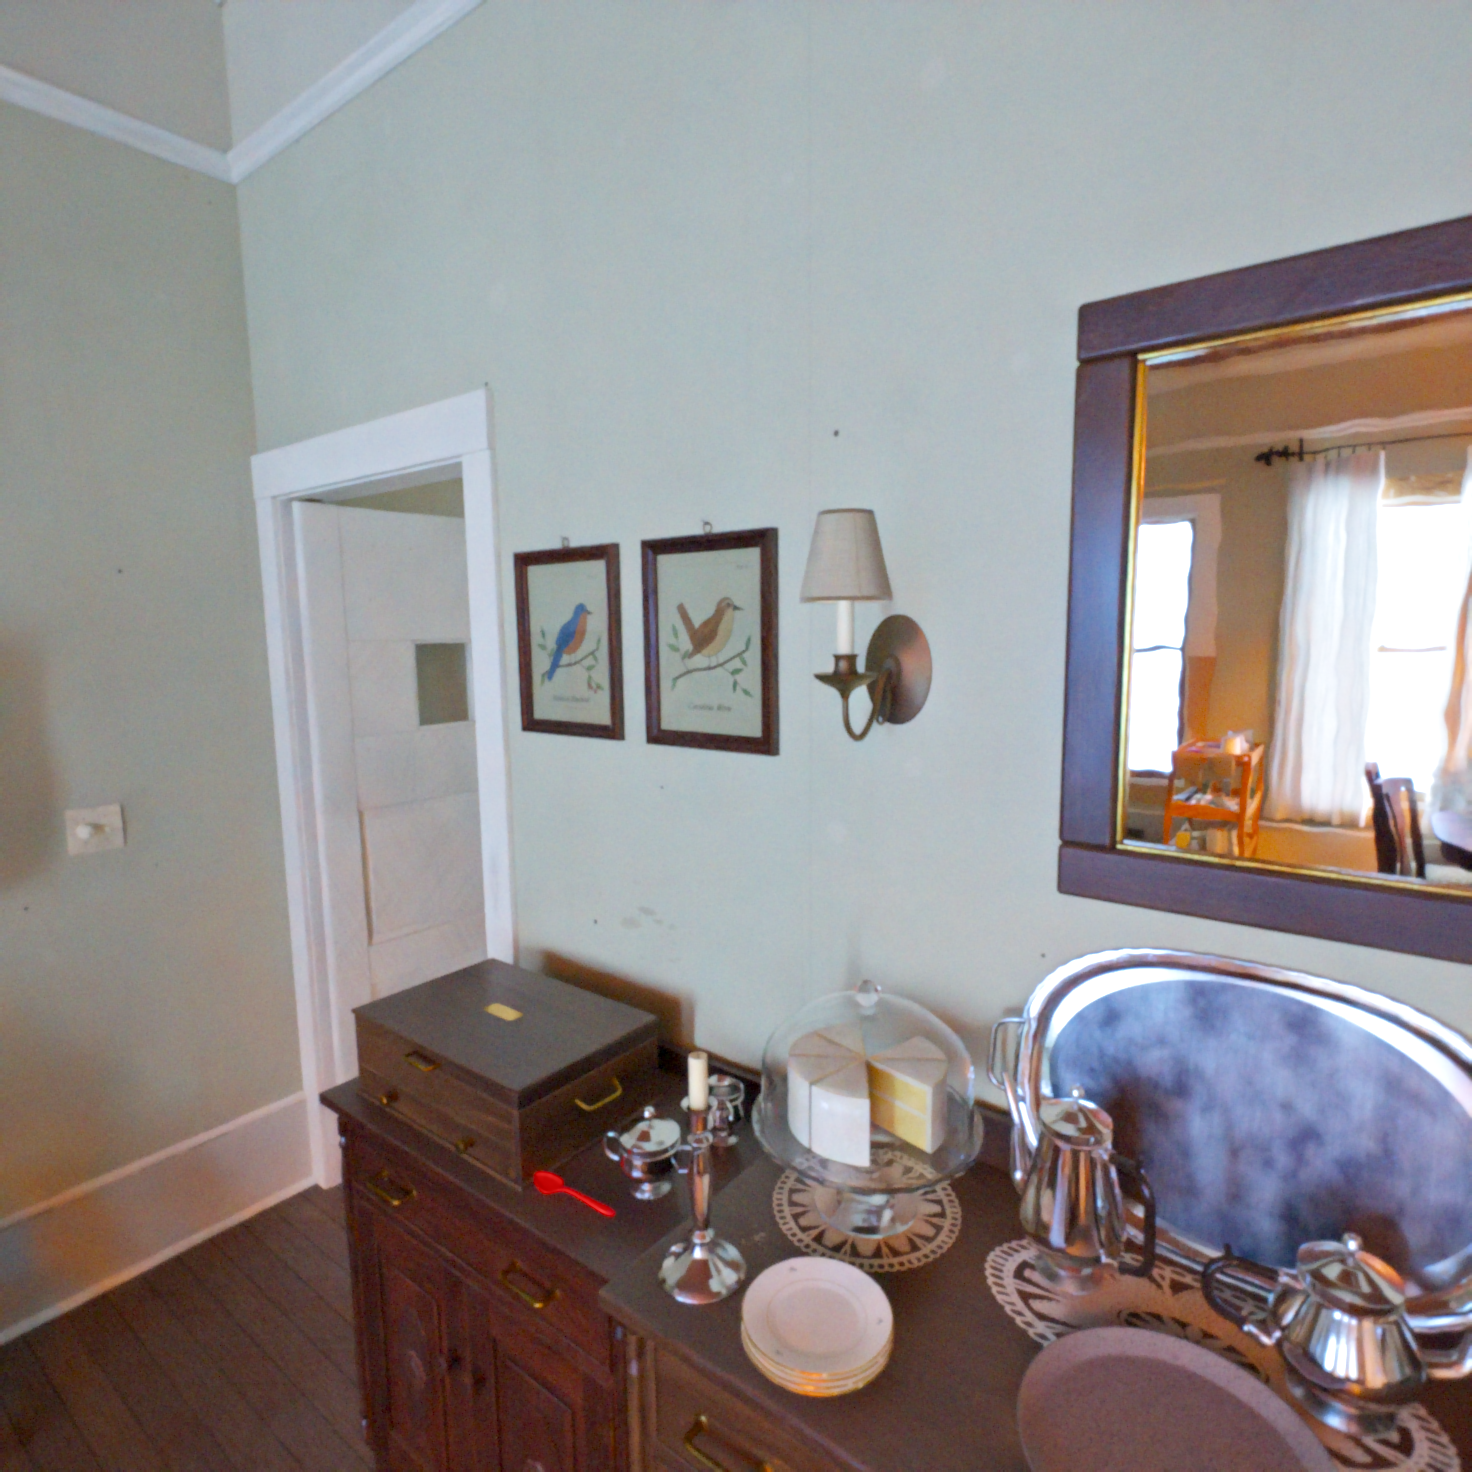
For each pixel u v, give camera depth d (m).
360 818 2.571
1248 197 0.956
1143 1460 0.785
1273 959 1.021
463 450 1.821
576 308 1.604
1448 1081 0.920
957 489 1.195
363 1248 1.568
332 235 2.075
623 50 1.470
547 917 1.853
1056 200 1.077
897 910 1.326
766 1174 1.216
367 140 1.947
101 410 2.132
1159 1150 1.076
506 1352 1.329
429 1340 1.461
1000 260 1.126
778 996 1.488
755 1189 1.184
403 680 2.636
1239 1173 1.023
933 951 1.295
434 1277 1.423
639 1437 1.014
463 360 1.823
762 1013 1.514
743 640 1.443
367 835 2.592
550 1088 1.314
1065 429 1.100
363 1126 1.466
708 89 1.374
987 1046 1.258
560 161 1.589
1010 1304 0.978
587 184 1.554
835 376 1.291
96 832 2.180
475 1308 1.354
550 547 1.720
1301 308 0.910
